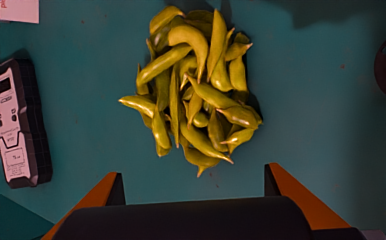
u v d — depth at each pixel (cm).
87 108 41.8
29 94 45.5
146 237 5.8
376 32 25.0
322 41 27.0
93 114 41.3
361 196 26.3
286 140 29.1
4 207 84.1
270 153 29.9
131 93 37.9
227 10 31.1
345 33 26.1
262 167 30.4
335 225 11.9
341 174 27.0
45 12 44.7
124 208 6.8
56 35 43.8
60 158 45.3
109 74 39.4
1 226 84.6
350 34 25.9
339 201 27.2
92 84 41.0
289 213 6.2
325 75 27.1
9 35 49.3
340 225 11.9
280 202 6.6
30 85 45.8
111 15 38.6
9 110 46.3
